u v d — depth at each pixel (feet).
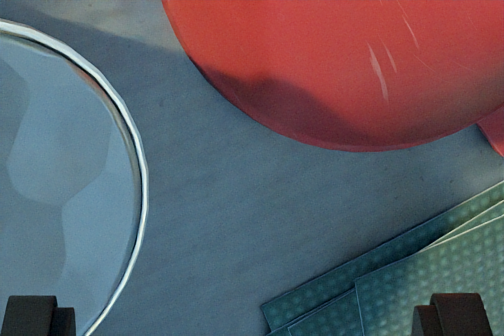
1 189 0.692
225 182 0.948
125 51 0.869
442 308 0.496
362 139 0.943
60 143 0.697
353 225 1.018
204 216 0.951
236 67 0.877
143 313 0.961
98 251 0.735
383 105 0.877
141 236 0.744
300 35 0.833
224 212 0.958
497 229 1.057
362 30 0.810
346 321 1.031
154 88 0.891
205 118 0.918
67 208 0.715
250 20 0.841
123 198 0.729
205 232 0.957
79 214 0.720
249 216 0.970
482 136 1.043
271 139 0.951
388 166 1.011
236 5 0.838
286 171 0.969
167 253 0.949
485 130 1.029
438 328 0.492
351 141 0.947
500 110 1.027
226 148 0.936
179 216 0.941
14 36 0.661
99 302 0.749
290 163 0.967
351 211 1.012
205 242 0.961
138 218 0.738
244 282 0.992
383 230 1.035
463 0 0.764
